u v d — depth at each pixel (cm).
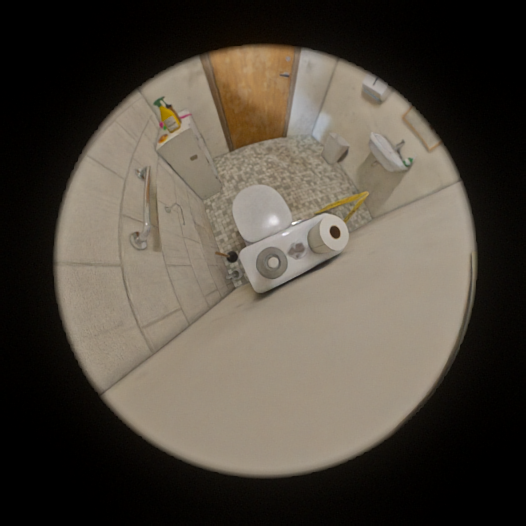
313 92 48.1
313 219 38.9
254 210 75.1
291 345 10.9
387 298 8.3
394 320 5.6
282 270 20.8
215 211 122.1
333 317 11.9
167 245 42.9
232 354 12.9
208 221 117.9
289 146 126.6
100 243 11.4
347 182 124.4
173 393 5.8
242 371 9.2
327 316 12.8
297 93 51.7
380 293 9.8
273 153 125.8
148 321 20.9
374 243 28.3
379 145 41.7
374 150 50.3
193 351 16.1
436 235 6.8
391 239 21.4
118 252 17.3
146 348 15.8
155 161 38.6
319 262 38.3
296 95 54.7
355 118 51.1
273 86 41.9
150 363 12.3
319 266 41.9
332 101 51.8
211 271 80.9
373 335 6.1
